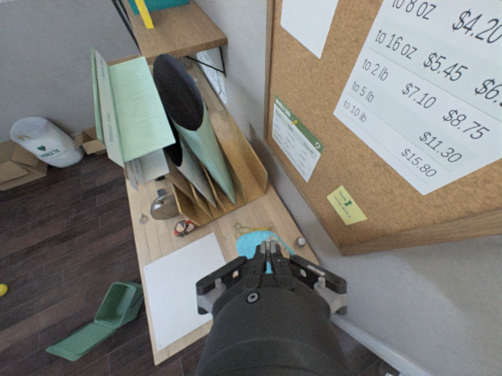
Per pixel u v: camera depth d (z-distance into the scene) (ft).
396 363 1.430
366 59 0.653
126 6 2.351
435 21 0.458
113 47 5.329
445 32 0.450
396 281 1.066
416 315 1.032
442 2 0.434
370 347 1.775
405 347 1.276
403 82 0.578
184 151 1.499
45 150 5.676
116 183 6.065
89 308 4.356
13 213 5.613
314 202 1.569
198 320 1.843
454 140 0.522
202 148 1.274
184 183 1.920
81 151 6.544
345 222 1.244
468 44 0.425
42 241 5.169
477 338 0.750
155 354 1.736
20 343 4.061
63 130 6.484
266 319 0.242
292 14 0.887
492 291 0.626
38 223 5.436
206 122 1.206
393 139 0.687
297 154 1.476
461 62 0.447
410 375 1.306
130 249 5.008
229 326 0.252
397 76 0.586
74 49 4.994
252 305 0.273
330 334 0.259
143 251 2.203
